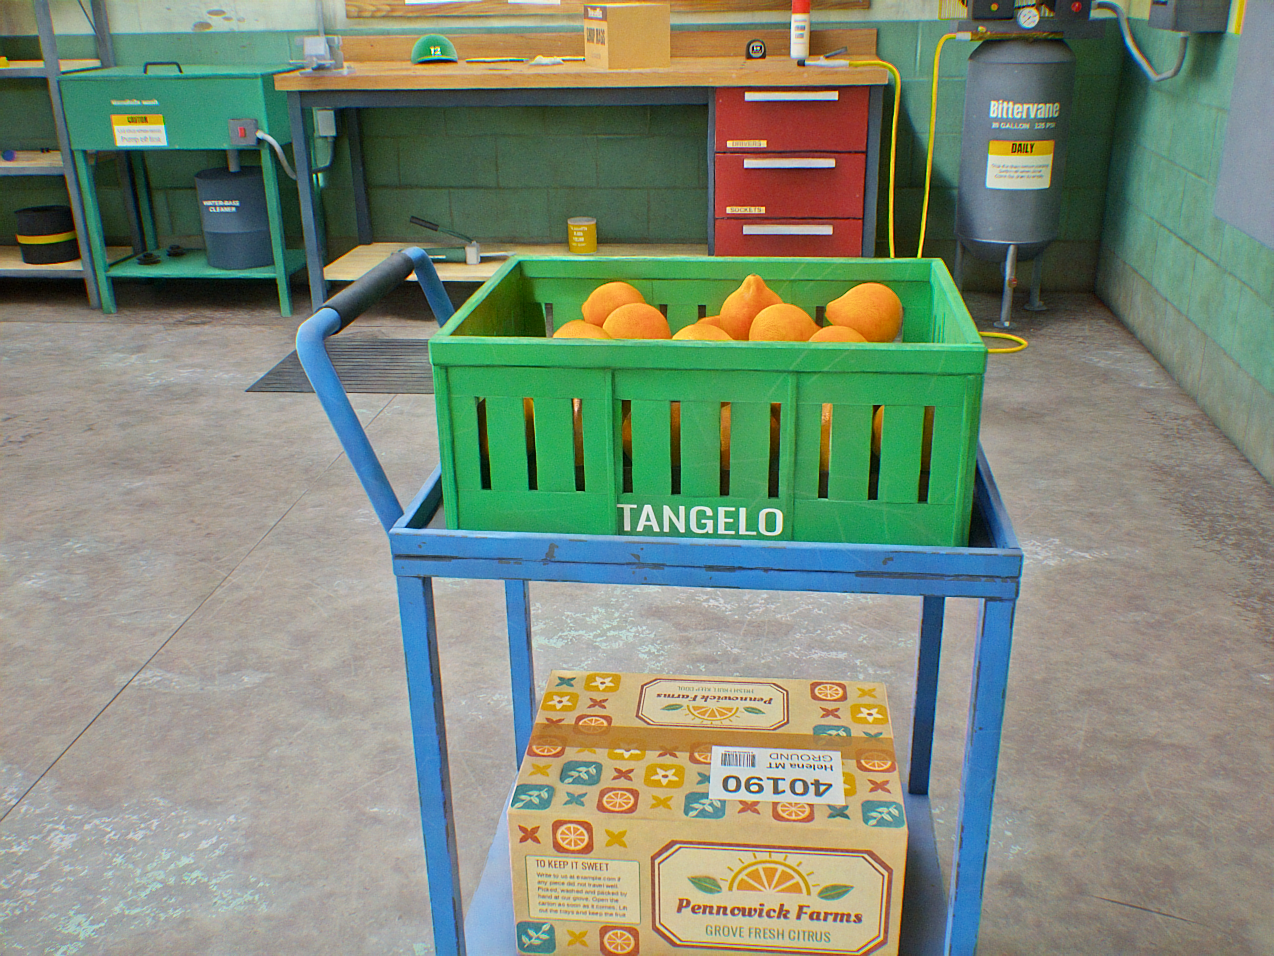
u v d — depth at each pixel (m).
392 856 1.824
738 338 1.333
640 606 2.526
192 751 2.082
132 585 2.659
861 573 1.114
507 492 1.179
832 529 1.152
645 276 1.432
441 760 1.253
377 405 3.739
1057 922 1.671
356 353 4.245
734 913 1.373
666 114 4.784
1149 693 2.188
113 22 4.908
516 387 1.137
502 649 2.377
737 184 4.175
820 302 1.423
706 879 1.359
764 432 1.124
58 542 2.870
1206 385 3.523
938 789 1.946
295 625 2.481
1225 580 2.580
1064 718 2.122
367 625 2.475
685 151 4.828
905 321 1.420
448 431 1.158
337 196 5.067
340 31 4.814
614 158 4.872
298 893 1.754
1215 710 2.135
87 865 1.818
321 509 3.018
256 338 4.462
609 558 1.137
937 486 1.124
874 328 1.303
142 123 4.507
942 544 1.145
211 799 1.959
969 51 4.565
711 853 1.345
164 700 2.231
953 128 4.675
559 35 4.683
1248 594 2.521
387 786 1.982
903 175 4.762
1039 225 4.291
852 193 4.140
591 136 4.850
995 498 1.200
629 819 1.339
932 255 4.864
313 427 3.568
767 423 1.121
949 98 4.636
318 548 2.813
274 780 2.003
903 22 4.555
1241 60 2.856
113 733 2.136
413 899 1.738
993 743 1.165
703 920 1.381
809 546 1.110
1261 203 2.712
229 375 4.053
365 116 4.928
